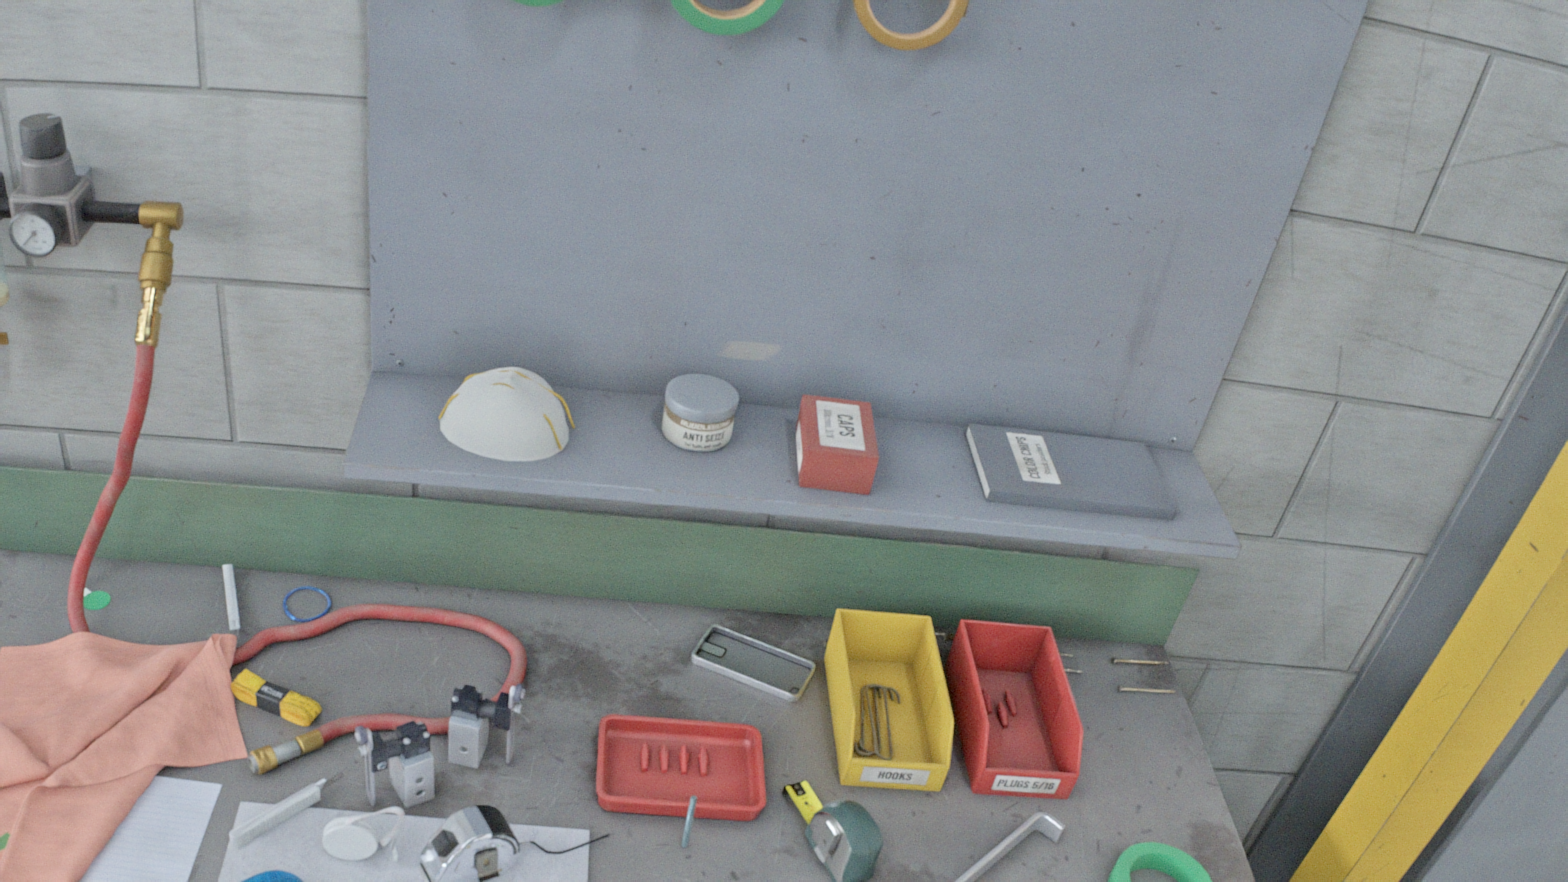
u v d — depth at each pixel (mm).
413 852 1237
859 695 1458
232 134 1224
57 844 1191
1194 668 1684
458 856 1180
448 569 1512
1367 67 1159
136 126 1216
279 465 1483
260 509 1456
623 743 1368
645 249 1287
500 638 1454
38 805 1218
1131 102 1177
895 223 1265
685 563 1504
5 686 1334
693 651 1474
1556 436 1415
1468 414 1416
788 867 1274
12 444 1462
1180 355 1356
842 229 1271
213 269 1320
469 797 1298
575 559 1501
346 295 1341
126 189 1259
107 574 1482
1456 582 1565
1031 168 1224
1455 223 1262
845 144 1213
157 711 1314
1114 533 1302
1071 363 1366
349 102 1205
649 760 1354
